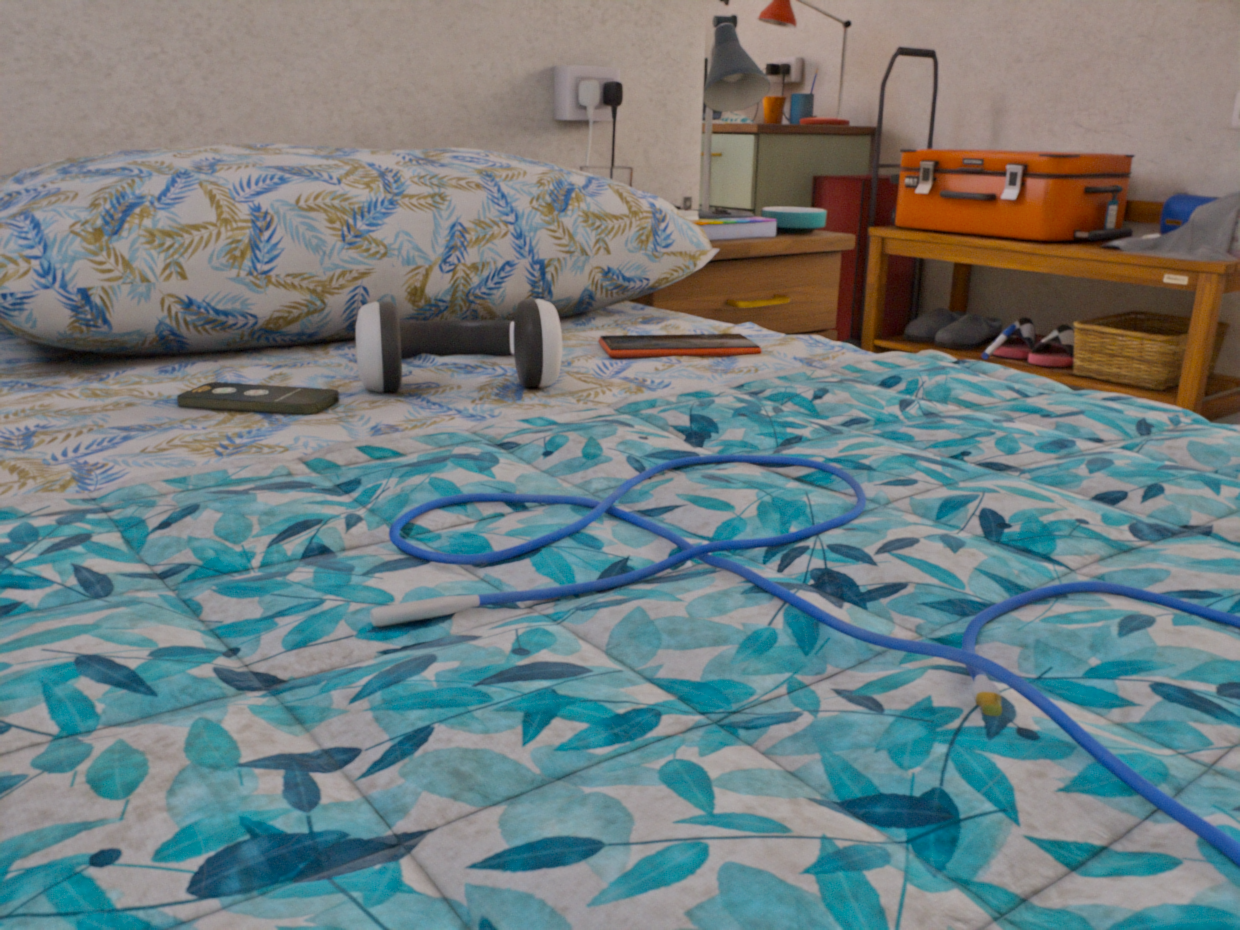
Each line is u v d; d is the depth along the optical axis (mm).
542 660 408
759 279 1549
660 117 1802
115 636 427
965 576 498
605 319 1202
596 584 487
